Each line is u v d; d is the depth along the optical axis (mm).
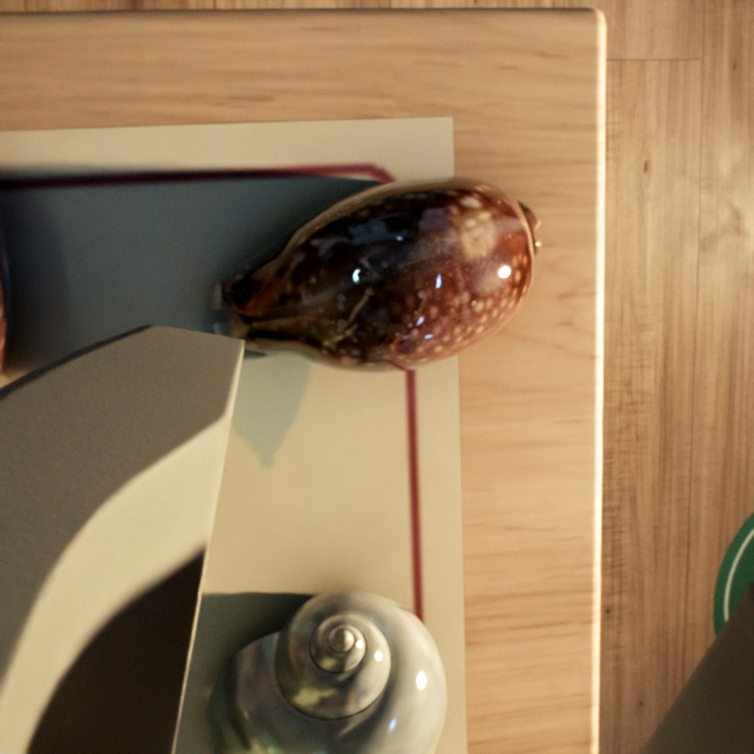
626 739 1207
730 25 1039
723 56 1045
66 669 72
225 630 223
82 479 73
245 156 202
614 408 1105
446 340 189
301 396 215
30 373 90
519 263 192
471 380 224
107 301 202
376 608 209
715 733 81
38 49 189
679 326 1101
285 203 206
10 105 190
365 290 181
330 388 216
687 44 1033
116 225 199
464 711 242
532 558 237
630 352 1095
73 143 194
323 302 184
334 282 182
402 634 207
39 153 193
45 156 193
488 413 227
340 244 183
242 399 212
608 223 1056
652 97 1037
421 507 227
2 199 193
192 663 223
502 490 232
